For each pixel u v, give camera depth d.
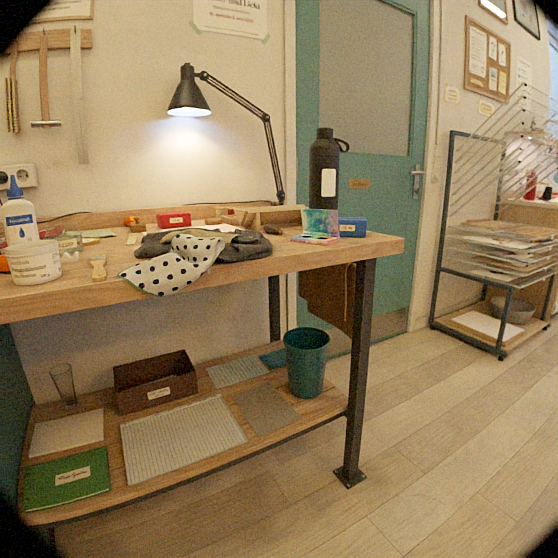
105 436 0.877
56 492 0.664
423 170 1.838
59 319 1.065
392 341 2.033
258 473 1.108
